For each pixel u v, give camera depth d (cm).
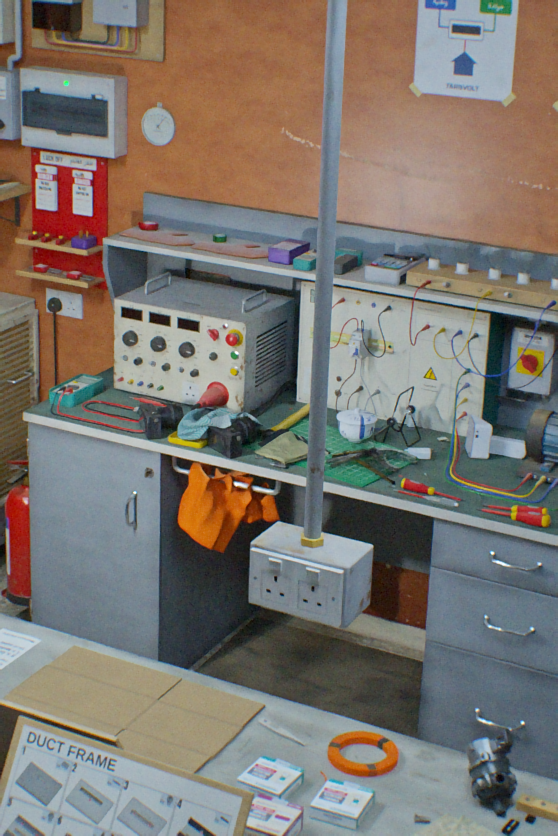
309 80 485.0
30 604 508.2
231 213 508.8
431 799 303.2
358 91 478.5
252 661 514.5
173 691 335.9
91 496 484.3
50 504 492.9
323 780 308.1
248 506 468.1
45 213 544.3
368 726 326.8
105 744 265.8
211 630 519.5
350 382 488.7
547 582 420.0
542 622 424.1
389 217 485.7
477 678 438.6
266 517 467.0
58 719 272.8
